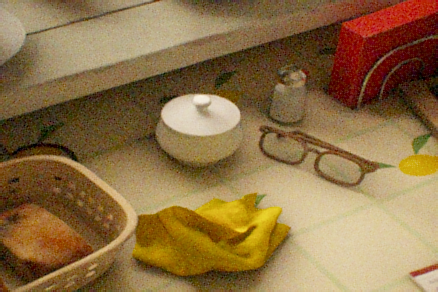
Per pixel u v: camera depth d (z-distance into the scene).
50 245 0.937
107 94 1.181
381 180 1.087
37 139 1.112
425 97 1.180
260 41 1.139
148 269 0.970
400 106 1.191
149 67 1.073
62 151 1.099
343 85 1.165
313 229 1.024
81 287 0.948
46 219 0.960
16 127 1.127
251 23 1.116
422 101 1.174
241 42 1.122
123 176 1.072
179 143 1.049
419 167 1.107
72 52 1.056
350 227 1.028
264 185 1.072
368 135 1.146
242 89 1.202
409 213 1.049
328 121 1.162
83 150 1.102
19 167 0.990
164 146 1.063
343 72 1.153
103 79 1.049
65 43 1.068
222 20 1.117
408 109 1.187
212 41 1.095
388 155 1.120
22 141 1.108
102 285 0.951
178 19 1.115
